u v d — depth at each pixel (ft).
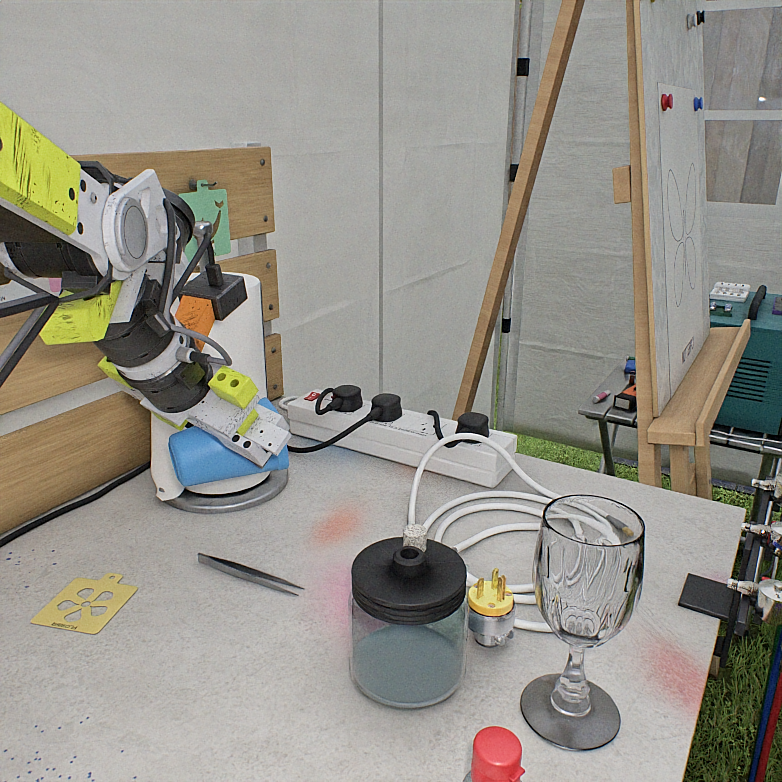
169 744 1.573
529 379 8.039
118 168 2.476
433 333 6.502
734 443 4.935
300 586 2.092
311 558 2.240
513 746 1.201
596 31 6.587
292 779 1.490
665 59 3.026
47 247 1.343
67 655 1.833
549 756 1.546
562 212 7.265
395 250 5.617
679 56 3.287
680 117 3.325
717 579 2.142
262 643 1.877
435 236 6.173
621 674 1.775
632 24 2.824
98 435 2.616
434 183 5.974
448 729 1.613
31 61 2.843
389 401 2.878
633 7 2.810
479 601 1.814
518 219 3.854
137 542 2.323
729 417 5.089
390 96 5.142
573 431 7.950
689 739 1.589
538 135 3.636
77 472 2.567
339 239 4.922
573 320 7.557
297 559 2.235
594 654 1.841
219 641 1.883
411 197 5.682
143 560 2.228
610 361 7.477
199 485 2.535
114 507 2.532
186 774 1.501
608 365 7.502
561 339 7.693
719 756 4.465
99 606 2.016
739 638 5.477
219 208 2.855
